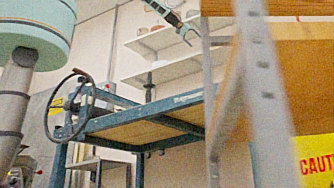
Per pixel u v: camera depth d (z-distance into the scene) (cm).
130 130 168.1
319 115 51.2
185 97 128.9
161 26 230.9
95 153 227.4
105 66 267.9
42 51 113.0
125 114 138.8
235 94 30.1
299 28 27.1
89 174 220.6
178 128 159.5
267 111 19.9
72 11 125.2
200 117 163.5
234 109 34.4
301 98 41.5
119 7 299.5
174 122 155.6
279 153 18.5
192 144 196.4
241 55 24.1
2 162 91.3
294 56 29.3
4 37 101.9
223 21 221.9
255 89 20.6
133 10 287.8
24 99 102.8
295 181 17.7
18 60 105.0
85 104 152.4
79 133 139.2
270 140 18.8
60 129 153.2
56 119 261.9
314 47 28.1
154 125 165.3
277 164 18.1
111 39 273.1
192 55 197.9
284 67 31.4
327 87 38.8
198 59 202.8
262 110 19.9
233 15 80.1
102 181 212.7
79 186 219.4
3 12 103.6
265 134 19.0
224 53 200.1
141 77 215.9
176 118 159.2
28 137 267.4
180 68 211.3
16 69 105.2
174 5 264.4
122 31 280.2
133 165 208.0
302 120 52.8
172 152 199.9
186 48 237.1
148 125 163.8
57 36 112.4
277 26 26.8
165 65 204.3
